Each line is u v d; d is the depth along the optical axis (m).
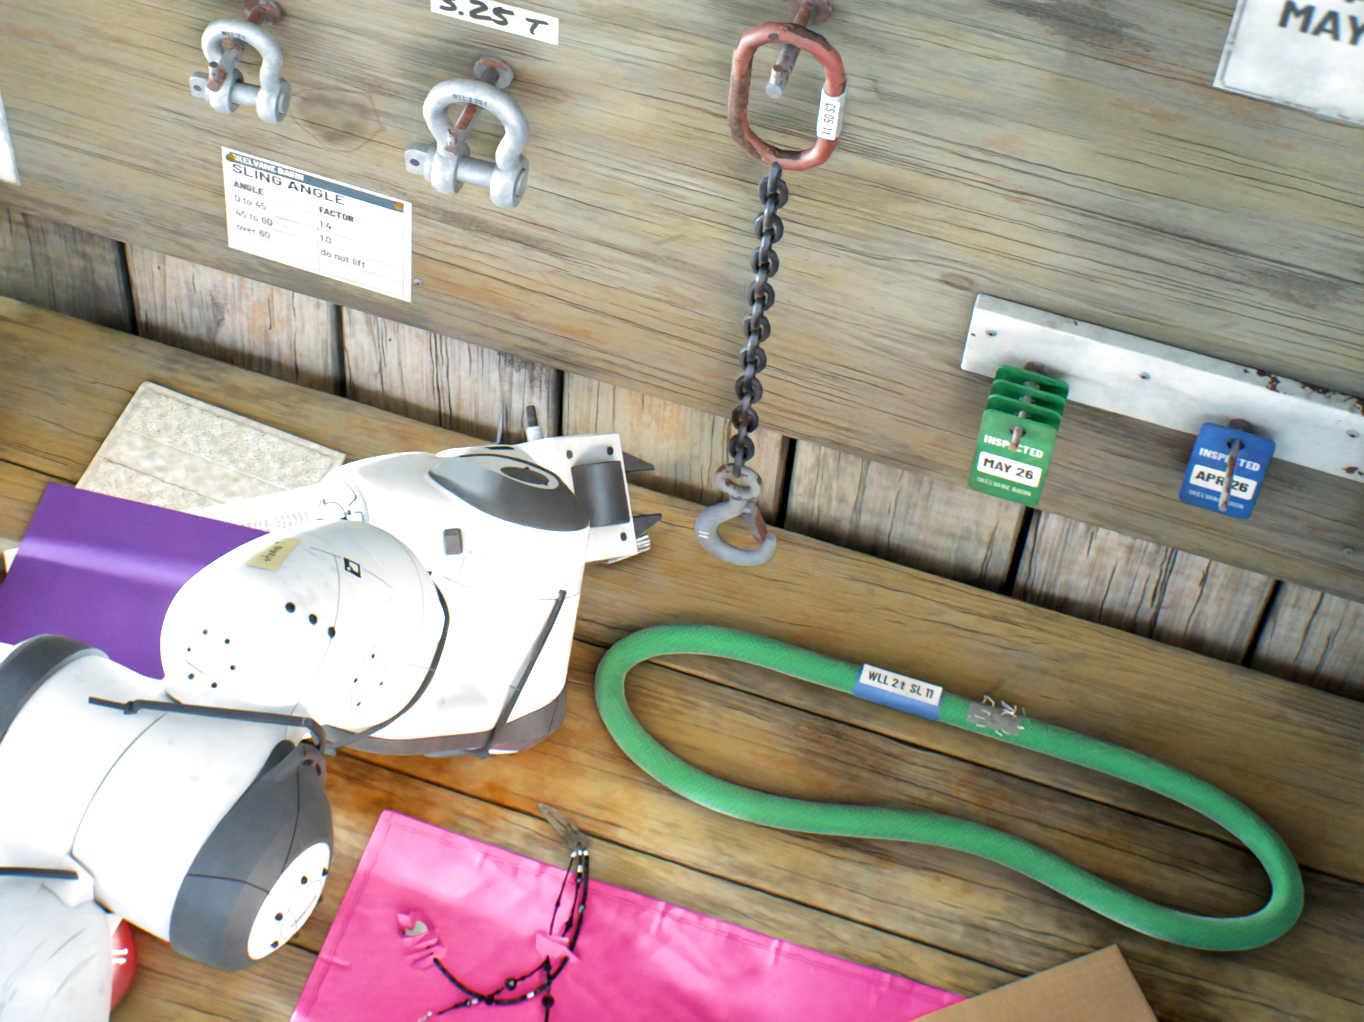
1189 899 1.991
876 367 1.981
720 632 2.103
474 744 1.728
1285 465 1.907
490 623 1.757
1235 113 1.681
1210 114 1.689
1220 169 1.720
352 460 2.225
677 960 1.953
